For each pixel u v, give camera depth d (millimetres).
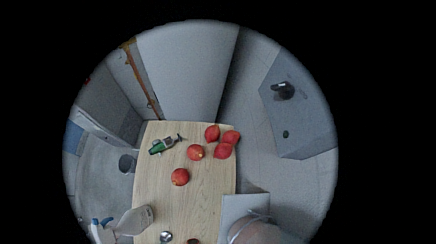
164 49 187
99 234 82
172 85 366
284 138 110
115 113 815
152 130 443
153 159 402
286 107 97
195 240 298
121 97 828
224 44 198
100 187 1112
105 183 1145
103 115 637
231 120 638
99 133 808
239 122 492
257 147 314
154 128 446
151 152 378
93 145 1328
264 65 194
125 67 511
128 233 170
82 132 1165
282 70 79
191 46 187
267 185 237
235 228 170
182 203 357
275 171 211
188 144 428
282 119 111
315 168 91
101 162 1242
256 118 316
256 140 322
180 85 367
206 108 573
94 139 1369
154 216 333
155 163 398
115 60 379
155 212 339
